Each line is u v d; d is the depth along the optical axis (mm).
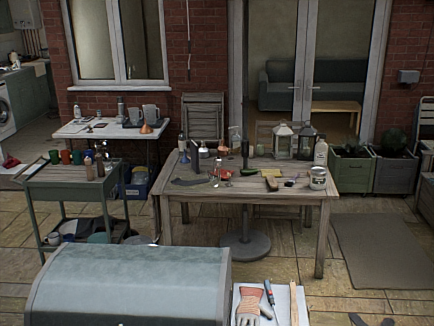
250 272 3155
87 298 1354
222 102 4266
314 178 2788
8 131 6224
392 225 3726
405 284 2977
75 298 1357
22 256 3405
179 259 1478
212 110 4269
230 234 3545
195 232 3694
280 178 3003
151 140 4645
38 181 2836
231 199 2879
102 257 1497
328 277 3083
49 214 4053
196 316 1301
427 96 4058
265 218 3896
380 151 4289
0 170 5078
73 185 2824
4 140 6117
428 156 3683
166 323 1306
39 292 1376
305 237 3585
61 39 4275
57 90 4501
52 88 7939
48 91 7417
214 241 3555
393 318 2688
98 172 2925
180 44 4190
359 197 4248
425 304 2801
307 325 1500
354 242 3489
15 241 3613
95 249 1559
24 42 7598
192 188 2878
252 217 3729
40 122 6938
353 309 2771
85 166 3128
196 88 4363
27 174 4961
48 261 1481
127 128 4171
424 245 3439
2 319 2749
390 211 3971
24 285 3065
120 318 1319
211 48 4179
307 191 2801
